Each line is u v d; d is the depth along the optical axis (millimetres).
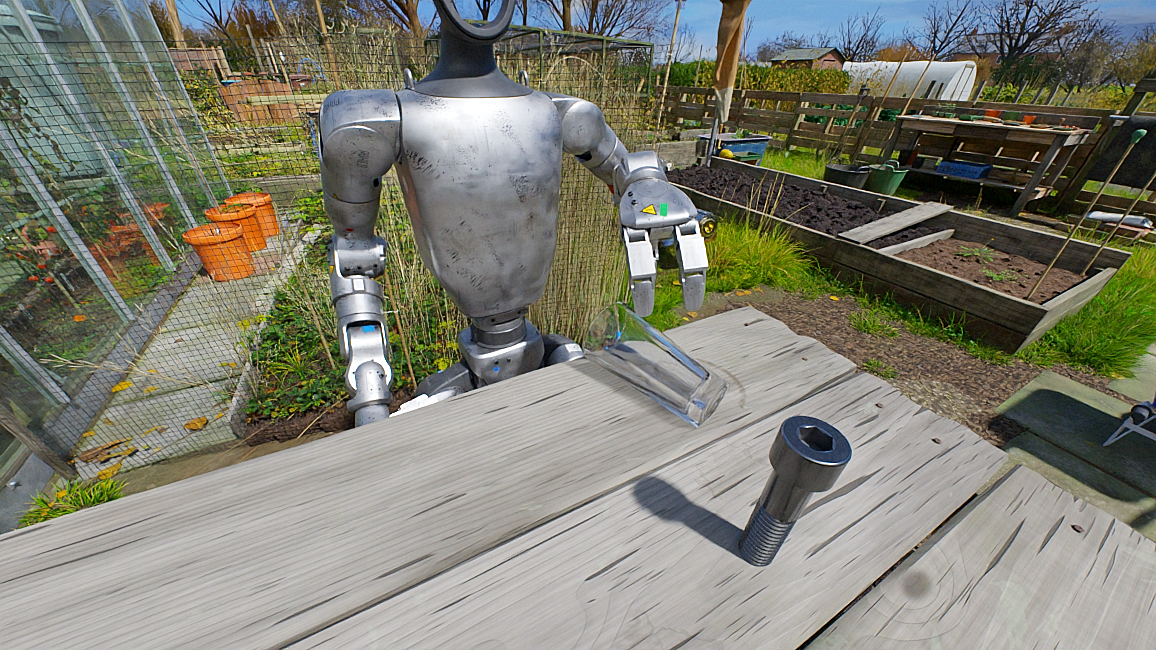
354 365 497
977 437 416
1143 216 3539
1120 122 3384
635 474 378
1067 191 3915
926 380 1738
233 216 2728
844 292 2414
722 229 2964
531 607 279
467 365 663
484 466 380
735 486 363
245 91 9450
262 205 3062
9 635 257
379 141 412
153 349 1881
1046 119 3793
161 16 18435
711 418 436
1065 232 3503
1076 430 1488
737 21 3576
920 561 307
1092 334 1917
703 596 285
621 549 314
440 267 506
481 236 492
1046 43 47799
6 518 1109
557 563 304
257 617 271
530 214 513
